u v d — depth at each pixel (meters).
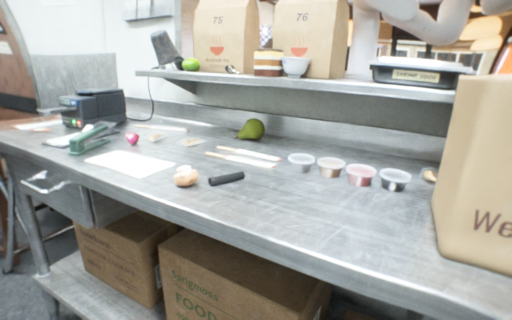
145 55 1.279
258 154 0.783
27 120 1.391
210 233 0.474
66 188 0.746
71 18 1.486
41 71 1.786
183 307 0.855
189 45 1.199
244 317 0.715
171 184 0.585
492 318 0.294
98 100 1.021
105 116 1.063
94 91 1.014
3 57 2.048
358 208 0.515
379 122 0.872
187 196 0.535
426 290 0.320
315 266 0.388
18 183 0.927
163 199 0.520
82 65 1.538
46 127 1.034
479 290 0.322
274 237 0.417
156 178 0.612
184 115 1.215
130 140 0.830
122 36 1.322
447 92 0.557
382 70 0.638
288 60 0.748
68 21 1.506
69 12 1.480
